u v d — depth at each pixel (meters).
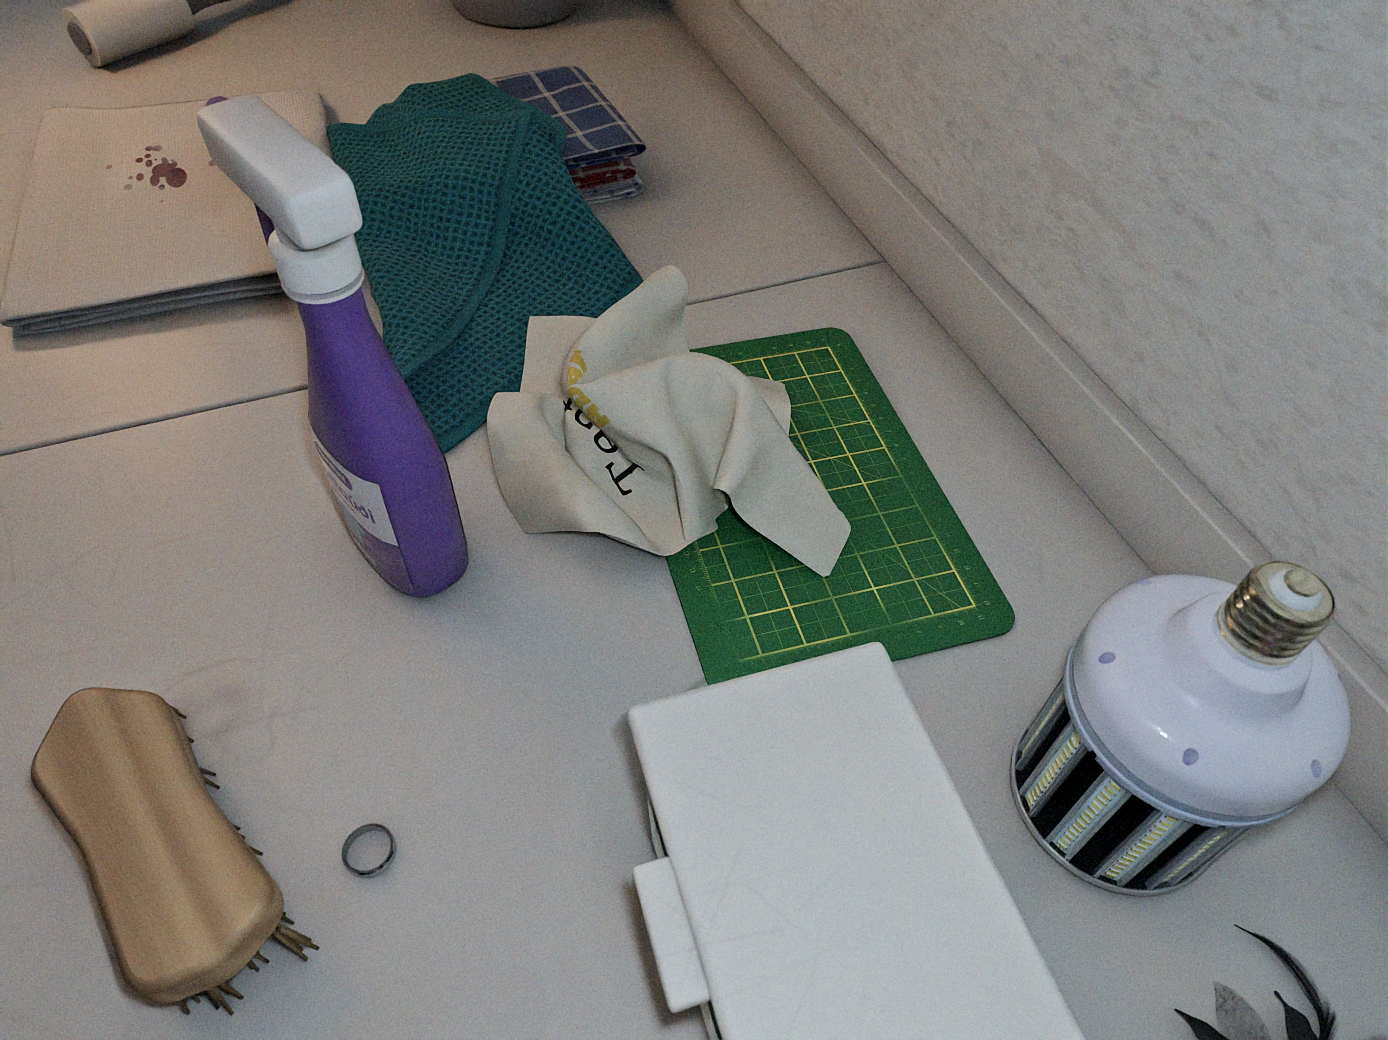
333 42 0.955
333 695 0.486
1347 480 0.442
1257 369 0.472
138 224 0.721
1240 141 0.448
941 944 0.325
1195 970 0.414
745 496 0.524
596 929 0.417
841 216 0.784
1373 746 0.445
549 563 0.545
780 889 0.335
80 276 0.674
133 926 0.364
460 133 0.746
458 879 0.429
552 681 0.495
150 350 0.650
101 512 0.557
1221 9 0.439
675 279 0.572
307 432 0.605
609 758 0.469
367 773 0.460
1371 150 0.392
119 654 0.497
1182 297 0.504
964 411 0.638
